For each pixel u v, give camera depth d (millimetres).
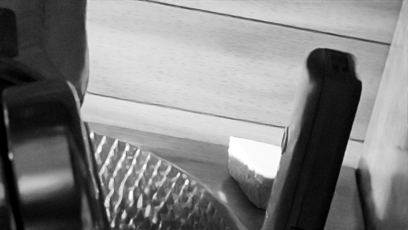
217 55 833
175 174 723
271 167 780
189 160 831
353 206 813
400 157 727
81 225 247
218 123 861
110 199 685
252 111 855
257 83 843
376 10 811
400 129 741
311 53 653
